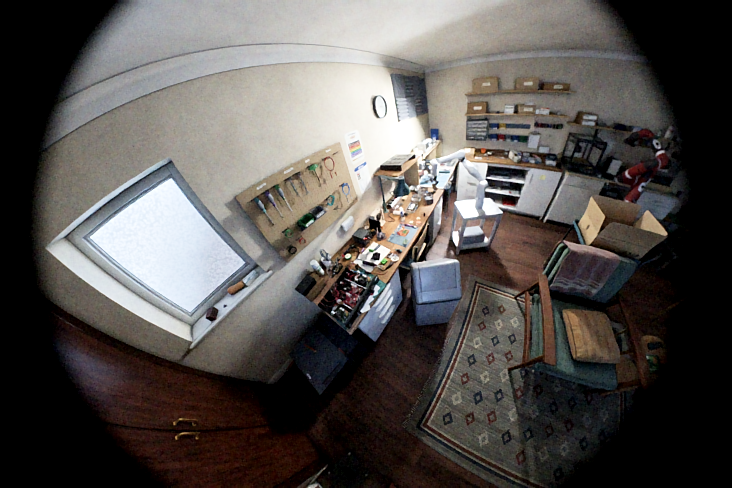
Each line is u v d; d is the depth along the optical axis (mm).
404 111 1863
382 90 1494
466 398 872
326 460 700
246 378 1001
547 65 1082
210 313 775
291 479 426
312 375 1008
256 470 375
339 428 902
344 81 1115
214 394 637
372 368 1257
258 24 413
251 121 736
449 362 1125
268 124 813
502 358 992
